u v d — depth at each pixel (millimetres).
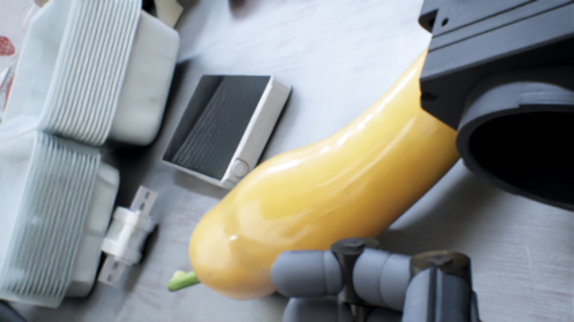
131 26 565
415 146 244
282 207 264
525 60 158
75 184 542
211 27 594
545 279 218
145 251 499
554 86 153
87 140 552
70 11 543
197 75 571
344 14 404
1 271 515
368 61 360
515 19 161
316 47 416
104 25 550
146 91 575
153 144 587
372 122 252
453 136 243
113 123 558
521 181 200
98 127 546
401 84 251
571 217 220
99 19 552
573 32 145
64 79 534
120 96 562
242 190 286
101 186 552
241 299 326
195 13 651
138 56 572
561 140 194
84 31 542
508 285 228
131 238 483
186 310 407
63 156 536
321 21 425
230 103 446
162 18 683
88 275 547
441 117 196
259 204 273
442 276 148
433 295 138
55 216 534
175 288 360
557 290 213
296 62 429
